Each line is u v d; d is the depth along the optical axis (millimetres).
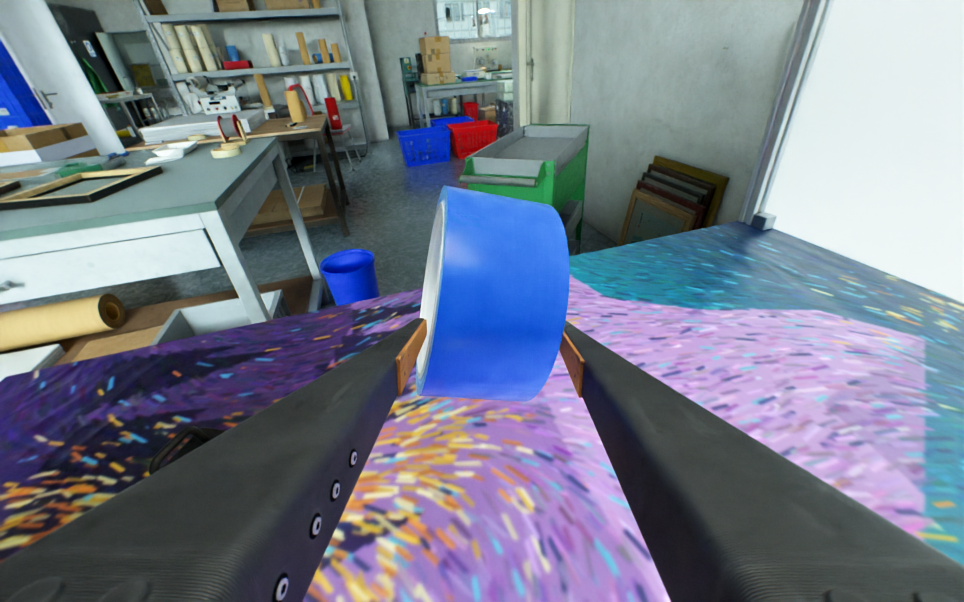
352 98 5321
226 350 554
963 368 445
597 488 351
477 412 432
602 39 2240
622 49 2094
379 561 310
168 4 4686
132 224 897
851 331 510
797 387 436
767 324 532
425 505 347
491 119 5387
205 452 67
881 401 413
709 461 66
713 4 1531
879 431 383
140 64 8712
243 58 5140
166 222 915
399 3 6418
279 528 53
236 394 478
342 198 3216
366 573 304
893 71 565
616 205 2446
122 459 407
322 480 66
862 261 653
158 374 518
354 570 306
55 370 538
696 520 54
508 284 140
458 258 137
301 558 59
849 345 488
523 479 362
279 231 2754
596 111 2445
